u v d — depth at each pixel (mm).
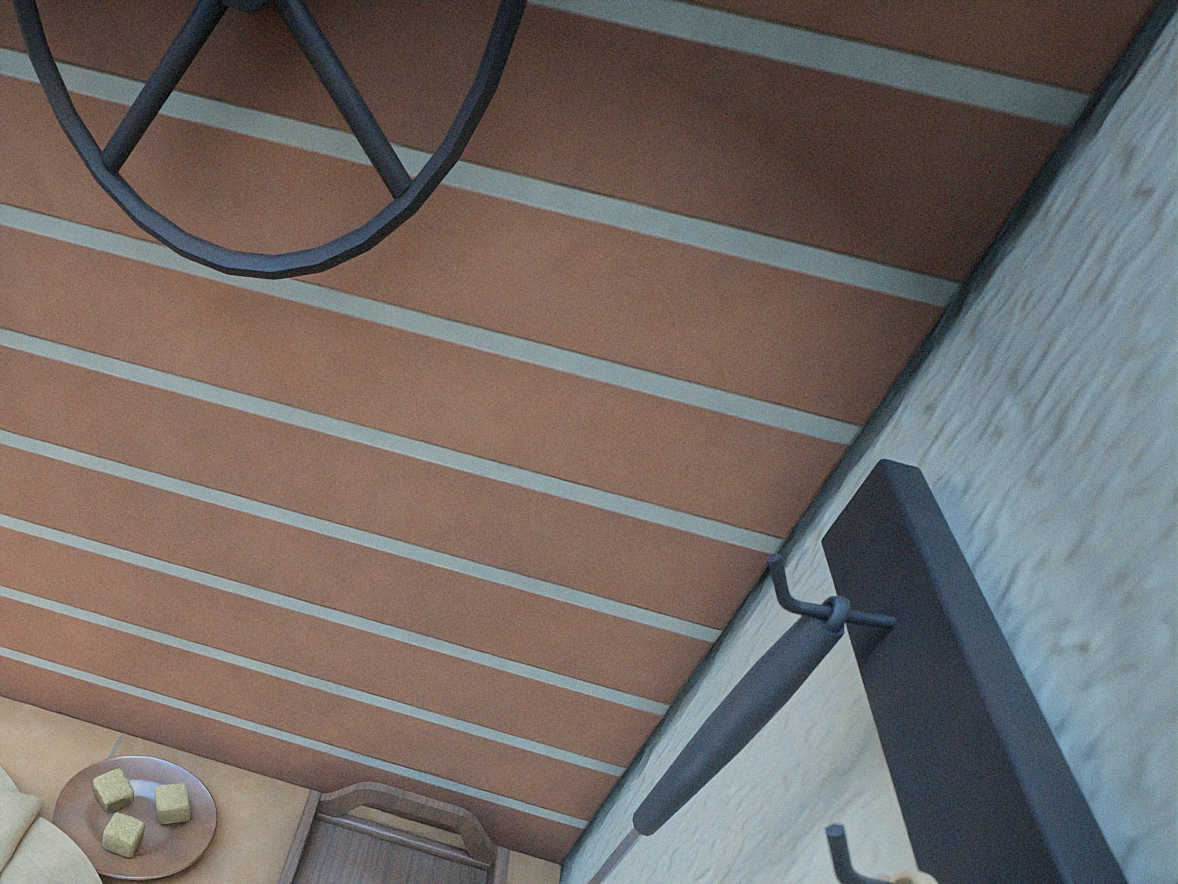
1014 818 222
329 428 481
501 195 382
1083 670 251
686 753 369
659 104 345
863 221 355
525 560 508
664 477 452
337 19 353
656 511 466
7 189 436
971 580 290
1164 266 268
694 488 452
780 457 429
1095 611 253
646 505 465
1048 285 322
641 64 338
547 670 562
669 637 520
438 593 541
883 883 221
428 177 352
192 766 708
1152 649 230
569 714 583
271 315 446
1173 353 254
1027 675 272
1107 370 278
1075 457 281
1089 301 297
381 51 357
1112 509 259
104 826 647
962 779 245
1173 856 207
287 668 622
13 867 585
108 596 618
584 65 343
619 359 417
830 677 391
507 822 678
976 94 320
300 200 404
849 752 357
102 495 556
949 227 349
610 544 487
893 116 330
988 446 328
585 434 446
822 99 332
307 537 537
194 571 580
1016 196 337
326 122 379
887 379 393
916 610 292
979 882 227
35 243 451
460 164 377
